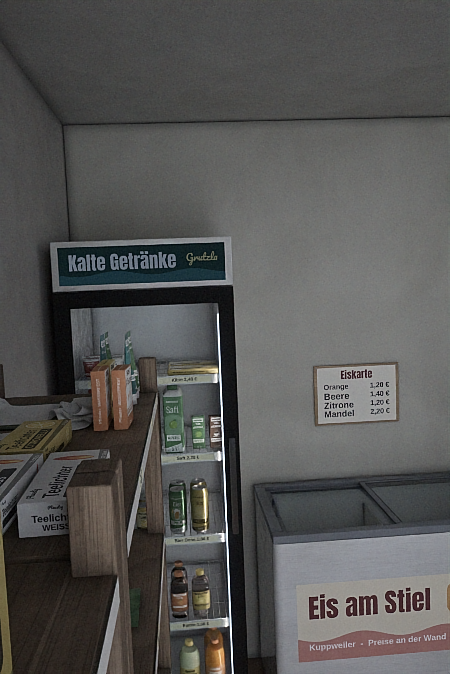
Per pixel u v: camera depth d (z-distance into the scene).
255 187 2.726
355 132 2.739
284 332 2.792
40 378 2.022
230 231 2.735
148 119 2.615
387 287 2.810
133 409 1.239
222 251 2.115
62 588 0.508
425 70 2.133
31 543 0.601
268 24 1.698
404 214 2.787
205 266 2.114
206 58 1.936
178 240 2.101
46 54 1.849
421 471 2.898
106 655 0.440
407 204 2.784
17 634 0.443
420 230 2.799
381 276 2.804
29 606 0.481
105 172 2.672
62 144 2.623
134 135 2.668
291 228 2.754
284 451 2.839
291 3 1.576
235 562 2.209
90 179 2.670
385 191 2.772
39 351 2.026
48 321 2.184
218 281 2.123
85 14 1.591
